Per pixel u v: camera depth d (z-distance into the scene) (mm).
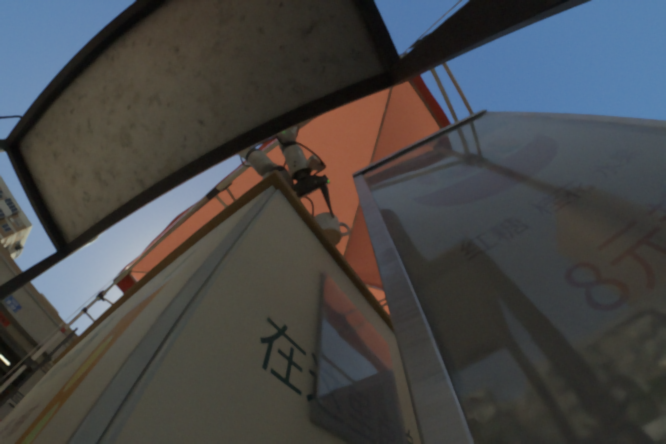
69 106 435
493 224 280
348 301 497
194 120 461
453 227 320
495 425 113
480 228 288
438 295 235
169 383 130
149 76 427
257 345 222
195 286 208
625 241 152
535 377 123
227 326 205
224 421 143
